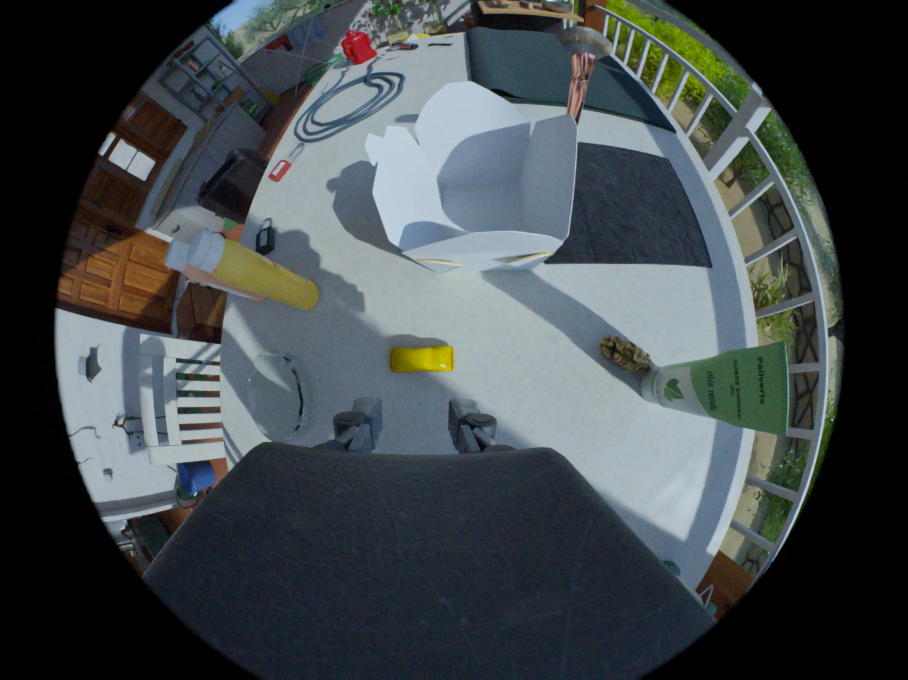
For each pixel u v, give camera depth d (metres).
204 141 0.937
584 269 0.230
